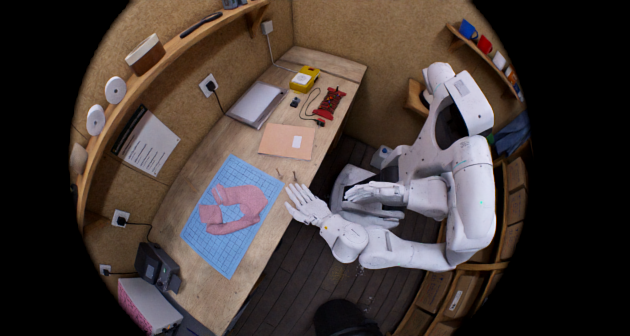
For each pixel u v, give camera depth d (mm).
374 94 1118
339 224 369
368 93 1142
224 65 636
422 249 324
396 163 608
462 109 188
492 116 135
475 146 188
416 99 750
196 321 427
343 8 670
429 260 306
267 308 1057
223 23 354
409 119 1116
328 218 408
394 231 1312
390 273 1146
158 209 578
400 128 1249
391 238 345
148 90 367
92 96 155
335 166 1609
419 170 401
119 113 209
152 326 194
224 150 697
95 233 210
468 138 204
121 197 368
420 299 855
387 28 652
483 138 183
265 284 1160
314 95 822
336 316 793
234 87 773
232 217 570
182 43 296
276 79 889
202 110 651
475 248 161
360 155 1653
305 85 785
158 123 462
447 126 286
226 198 586
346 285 1136
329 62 956
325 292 1120
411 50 681
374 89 1080
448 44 494
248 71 805
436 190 311
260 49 790
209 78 591
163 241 517
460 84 190
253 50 748
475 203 164
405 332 687
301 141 686
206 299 426
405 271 1133
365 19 672
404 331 709
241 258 506
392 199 399
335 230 363
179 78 465
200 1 332
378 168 1570
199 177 645
